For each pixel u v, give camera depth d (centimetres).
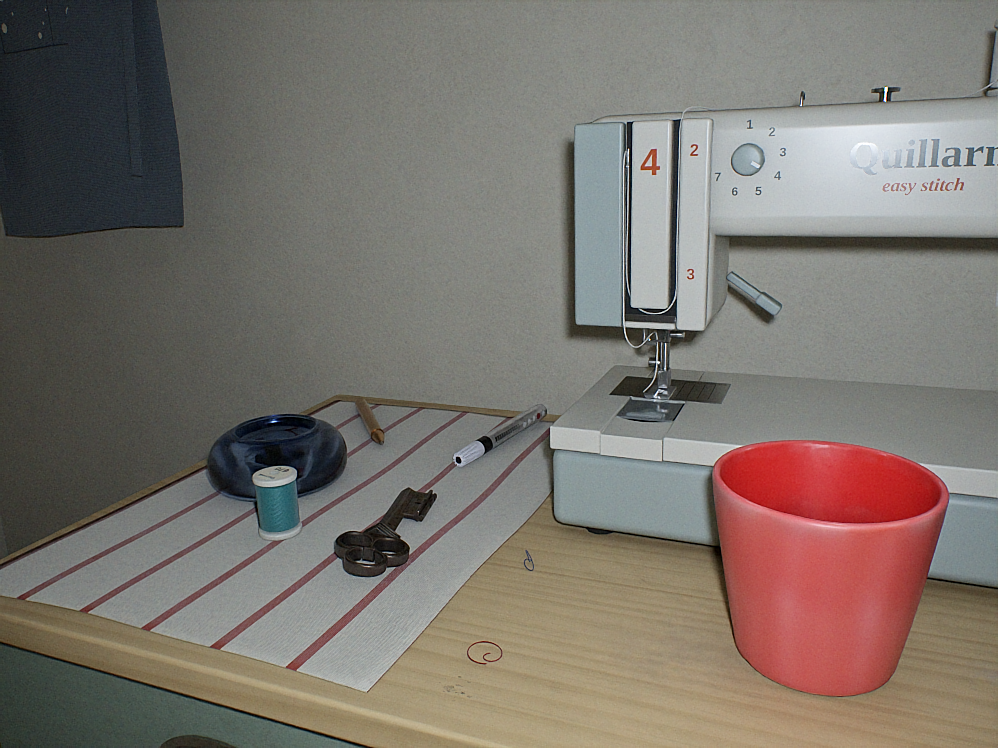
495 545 54.2
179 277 99.9
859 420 52.9
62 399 113.6
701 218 49.8
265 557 53.6
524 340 84.1
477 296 85.0
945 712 37.0
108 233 102.6
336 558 53.1
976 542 45.3
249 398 100.4
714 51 70.4
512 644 43.3
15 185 98.9
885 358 71.2
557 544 54.2
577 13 74.0
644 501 52.5
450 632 44.6
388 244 87.5
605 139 50.8
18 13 91.8
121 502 63.4
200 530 57.9
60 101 91.6
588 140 51.2
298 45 85.7
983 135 43.9
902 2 64.3
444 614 46.3
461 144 81.5
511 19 76.5
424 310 87.8
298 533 56.7
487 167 81.0
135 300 103.7
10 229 100.8
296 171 89.7
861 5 65.4
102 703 48.0
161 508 61.8
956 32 63.4
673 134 49.7
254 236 94.1
